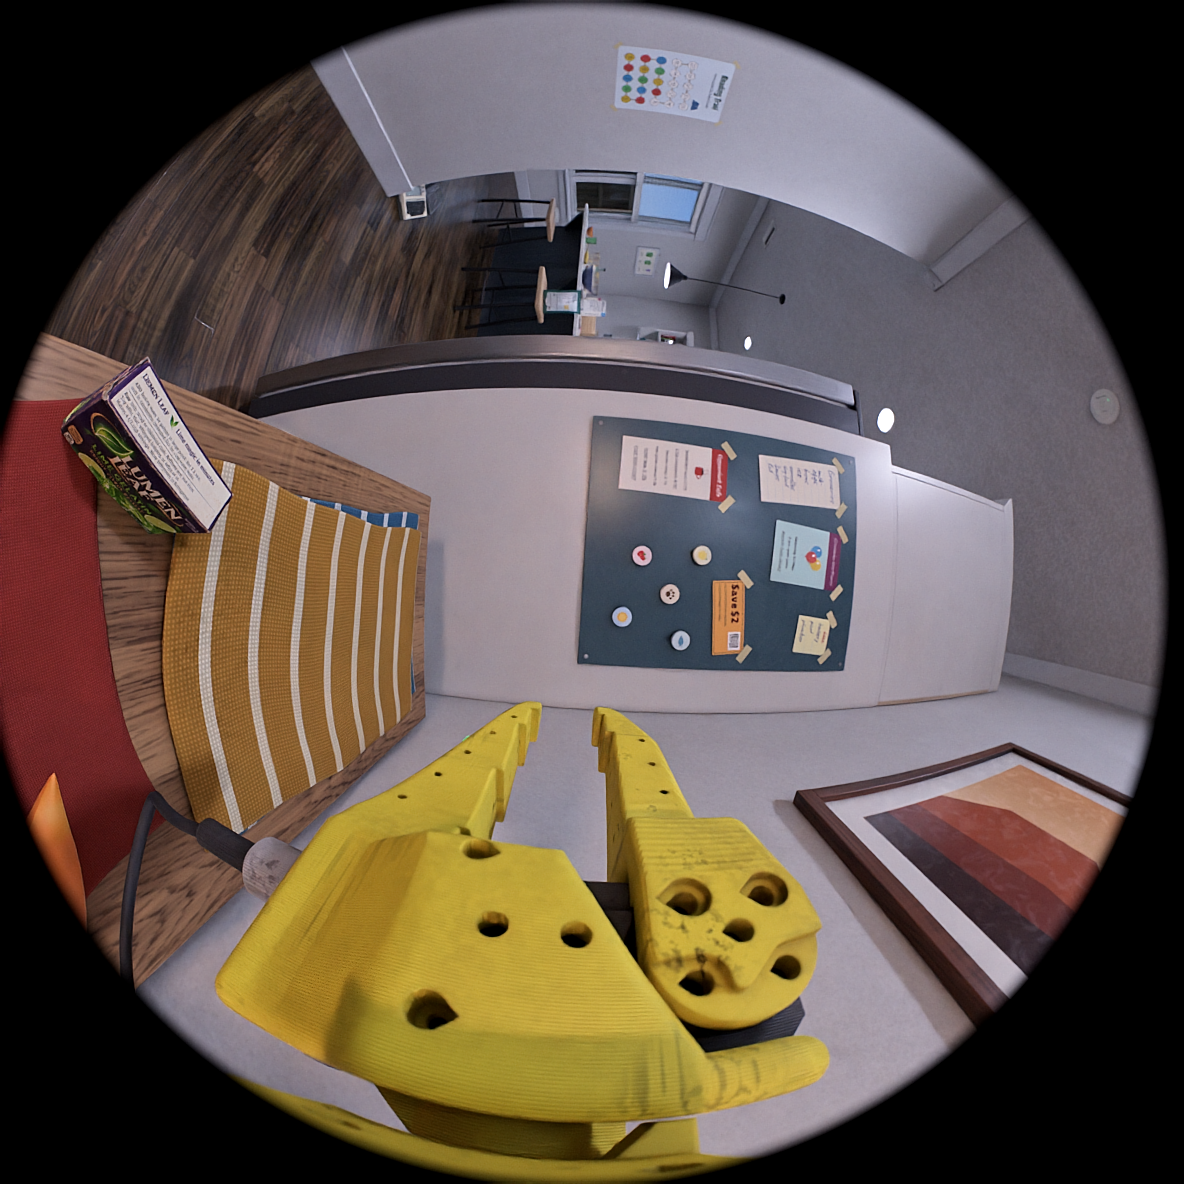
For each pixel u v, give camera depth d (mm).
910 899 173
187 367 539
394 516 445
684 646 714
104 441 68
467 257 2172
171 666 141
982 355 896
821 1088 58
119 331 296
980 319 824
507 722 89
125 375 60
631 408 704
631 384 725
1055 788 214
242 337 691
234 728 194
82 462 73
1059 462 620
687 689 736
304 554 279
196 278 439
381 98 484
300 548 273
